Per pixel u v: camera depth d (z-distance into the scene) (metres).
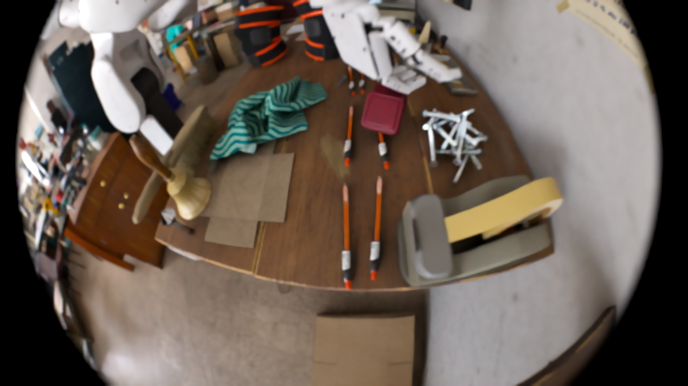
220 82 2.431
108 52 0.208
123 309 0.602
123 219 0.662
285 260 0.227
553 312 0.123
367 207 0.264
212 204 0.280
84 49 0.574
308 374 0.589
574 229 0.143
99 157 0.557
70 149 0.633
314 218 0.261
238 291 0.879
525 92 0.278
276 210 0.269
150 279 0.843
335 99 0.417
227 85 2.324
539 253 0.175
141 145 0.174
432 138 0.309
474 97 0.401
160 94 0.469
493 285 0.336
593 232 0.100
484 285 0.375
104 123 1.141
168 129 0.502
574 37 0.109
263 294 0.876
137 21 0.122
